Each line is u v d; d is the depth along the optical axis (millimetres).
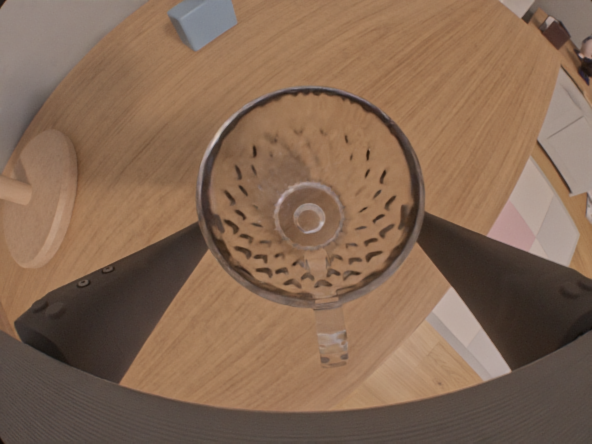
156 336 146
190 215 156
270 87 168
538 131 160
